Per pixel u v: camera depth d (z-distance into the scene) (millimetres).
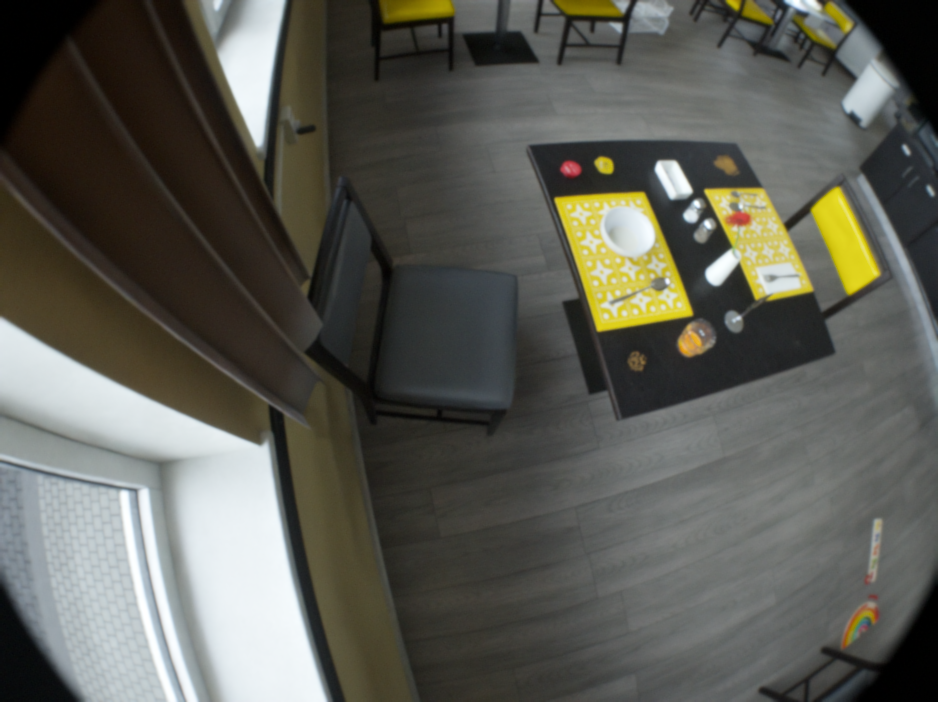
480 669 1458
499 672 1456
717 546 1615
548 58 2454
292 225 1261
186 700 531
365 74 2353
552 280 1948
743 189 1242
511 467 1706
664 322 1085
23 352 243
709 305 1107
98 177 212
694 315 1095
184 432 558
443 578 1570
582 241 1140
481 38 2477
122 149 222
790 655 1428
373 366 1378
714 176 1254
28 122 133
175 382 483
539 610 1539
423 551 1599
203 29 574
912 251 1995
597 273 1113
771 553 1598
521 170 2131
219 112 416
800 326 1104
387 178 2092
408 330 1363
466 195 2070
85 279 315
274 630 639
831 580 1538
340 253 1050
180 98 287
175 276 338
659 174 1225
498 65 2404
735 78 2584
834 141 2495
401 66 2380
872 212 2285
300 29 1606
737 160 1291
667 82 2462
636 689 1424
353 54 2426
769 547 1607
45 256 252
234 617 639
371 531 1547
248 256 506
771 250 1173
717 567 1587
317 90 2050
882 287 2075
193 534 680
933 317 1899
